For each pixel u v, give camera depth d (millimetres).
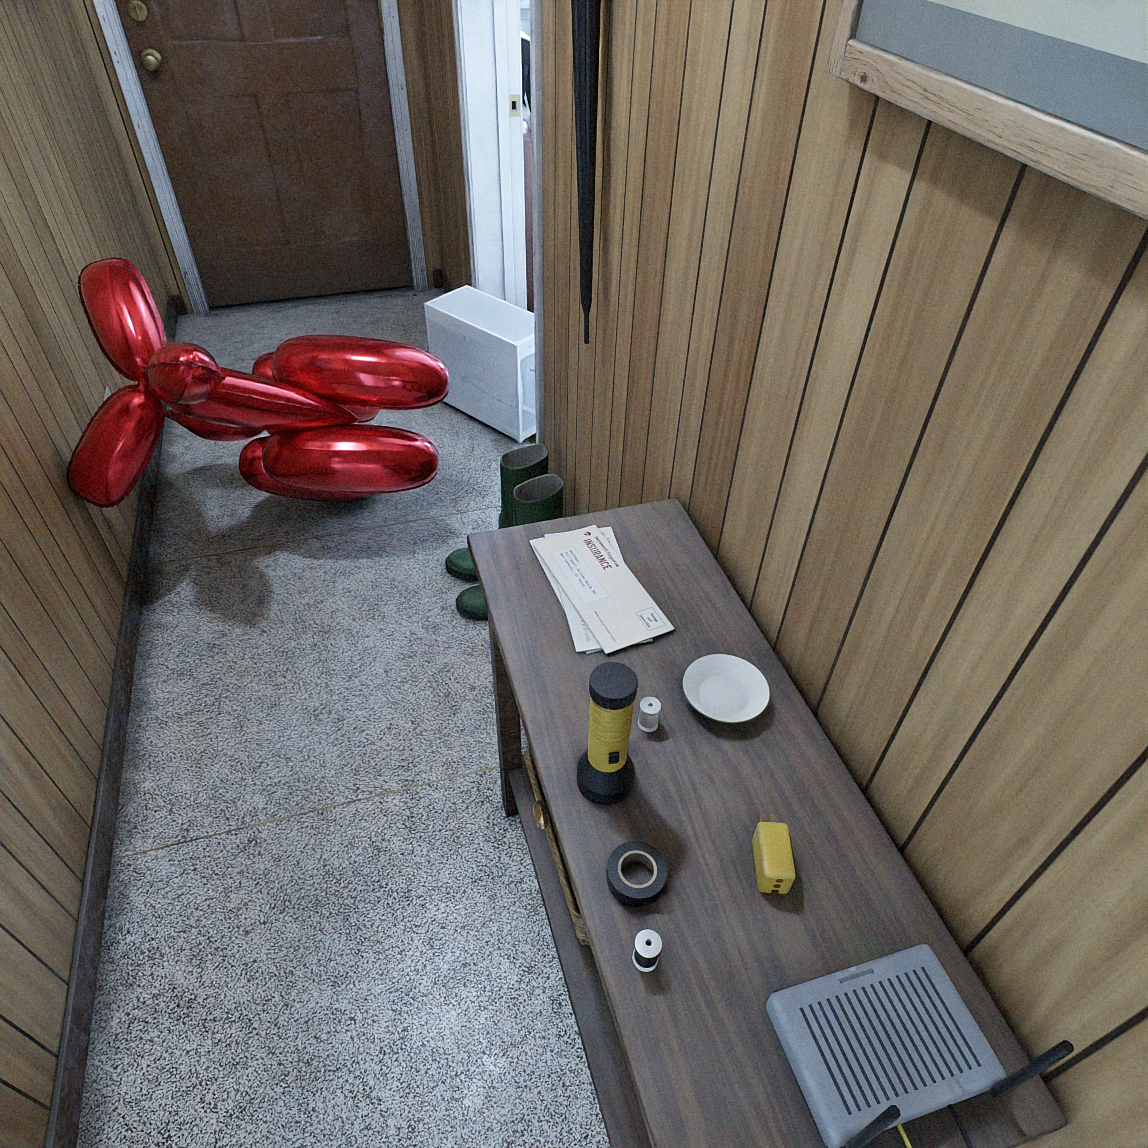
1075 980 665
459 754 1833
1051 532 603
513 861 1649
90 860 1547
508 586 1149
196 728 1873
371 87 3028
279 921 1553
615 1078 1214
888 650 834
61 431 1847
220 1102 1335
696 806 900
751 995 757
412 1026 1423
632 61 1181
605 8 1242
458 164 2724
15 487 1553
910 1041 700
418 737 1865
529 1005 1451
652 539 1228
